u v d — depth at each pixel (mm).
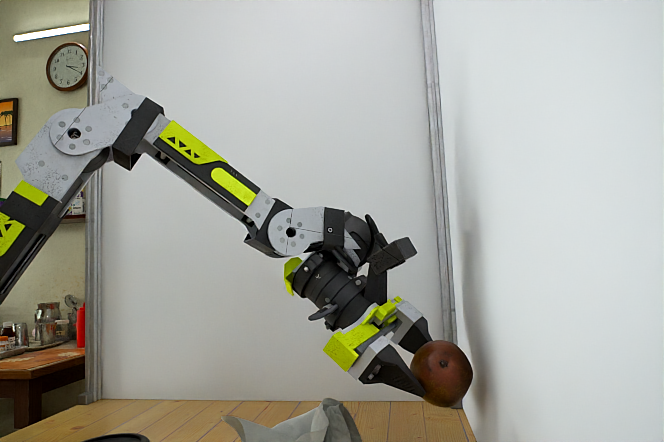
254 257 792
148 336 812
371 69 788
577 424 210
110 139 458
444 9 612
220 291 797
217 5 849
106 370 820
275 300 779
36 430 655
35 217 426
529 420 297
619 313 163
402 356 736
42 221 429
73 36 2456
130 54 870
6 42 2528
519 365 317
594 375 188
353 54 796
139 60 866
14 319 2357
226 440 593
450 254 719
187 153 485
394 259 489
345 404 728
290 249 517
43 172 437
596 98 171
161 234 825
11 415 2311
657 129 132
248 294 788
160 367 803
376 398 737
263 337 777
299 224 525
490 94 359
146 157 845
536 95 243
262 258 790
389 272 752
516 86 282
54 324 1963
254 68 825
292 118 804
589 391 194
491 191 379
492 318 408
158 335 809
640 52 138
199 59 845
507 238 332
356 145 780
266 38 826
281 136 804
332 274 535
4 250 414
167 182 833
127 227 838
